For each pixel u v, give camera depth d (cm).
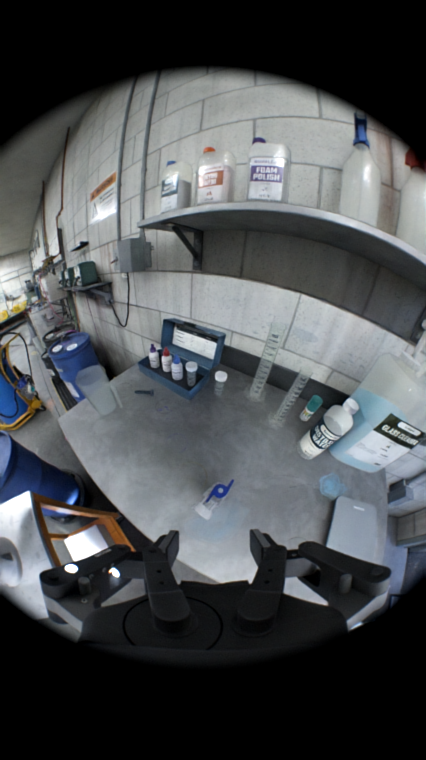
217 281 51.1
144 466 30.9
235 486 28.6
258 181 18.0
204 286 54.9
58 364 80.2
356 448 25.6
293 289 39.1
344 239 18.2
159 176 33.5
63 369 83.2
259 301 47.1
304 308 40.1
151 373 52.2
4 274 237.3
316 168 14.1
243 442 37.6
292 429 40.6
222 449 36.0
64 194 58.8
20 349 220.3
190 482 29.1
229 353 58.8
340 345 38.4
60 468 83.5
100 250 74.4
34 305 192.3
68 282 90.5
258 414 45.0
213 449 35.9
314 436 29.4
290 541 17.6
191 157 24.9
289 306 42.5
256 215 21.8
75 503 59.4
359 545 10.9
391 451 19.0
